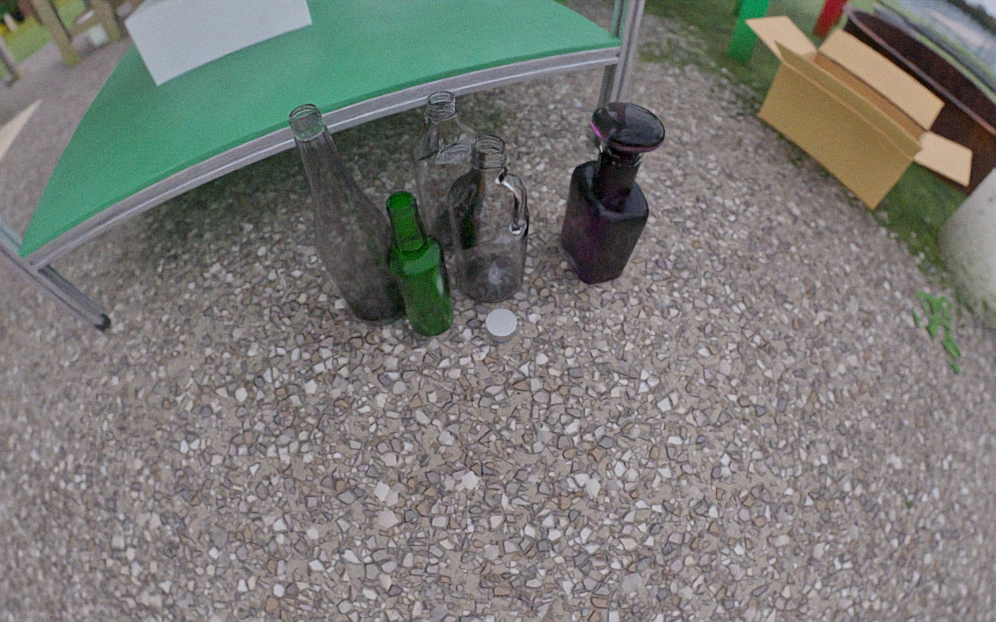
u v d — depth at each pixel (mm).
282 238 627
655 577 340
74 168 442
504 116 790
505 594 343
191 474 410
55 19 1326
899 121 625
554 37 534
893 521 312
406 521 392
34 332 526
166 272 598
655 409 453
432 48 520
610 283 558
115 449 417
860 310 504
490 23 569
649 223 619
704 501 383
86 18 1476
